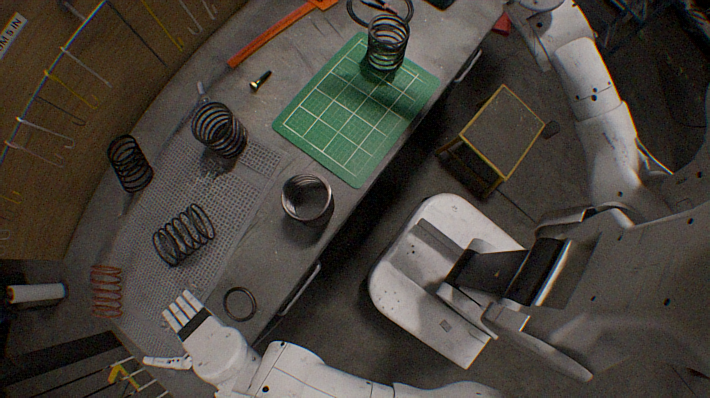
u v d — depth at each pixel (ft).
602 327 0.741
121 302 1.805
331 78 2.038
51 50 0.935
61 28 0.913
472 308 2.576
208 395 1.744
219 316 1.828
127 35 1.393
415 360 4.595
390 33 2.115
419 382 4.541
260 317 1.835
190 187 1.928
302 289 2.081
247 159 1.958
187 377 1.757
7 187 1.040
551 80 5.325
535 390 4.494
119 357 4.442
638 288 0.596
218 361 1.033
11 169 1.029
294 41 2.096
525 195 4.980
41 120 1.118
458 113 5.157
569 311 0.895
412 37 2.113
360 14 2.138
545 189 5.002
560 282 1.172
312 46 2.090
